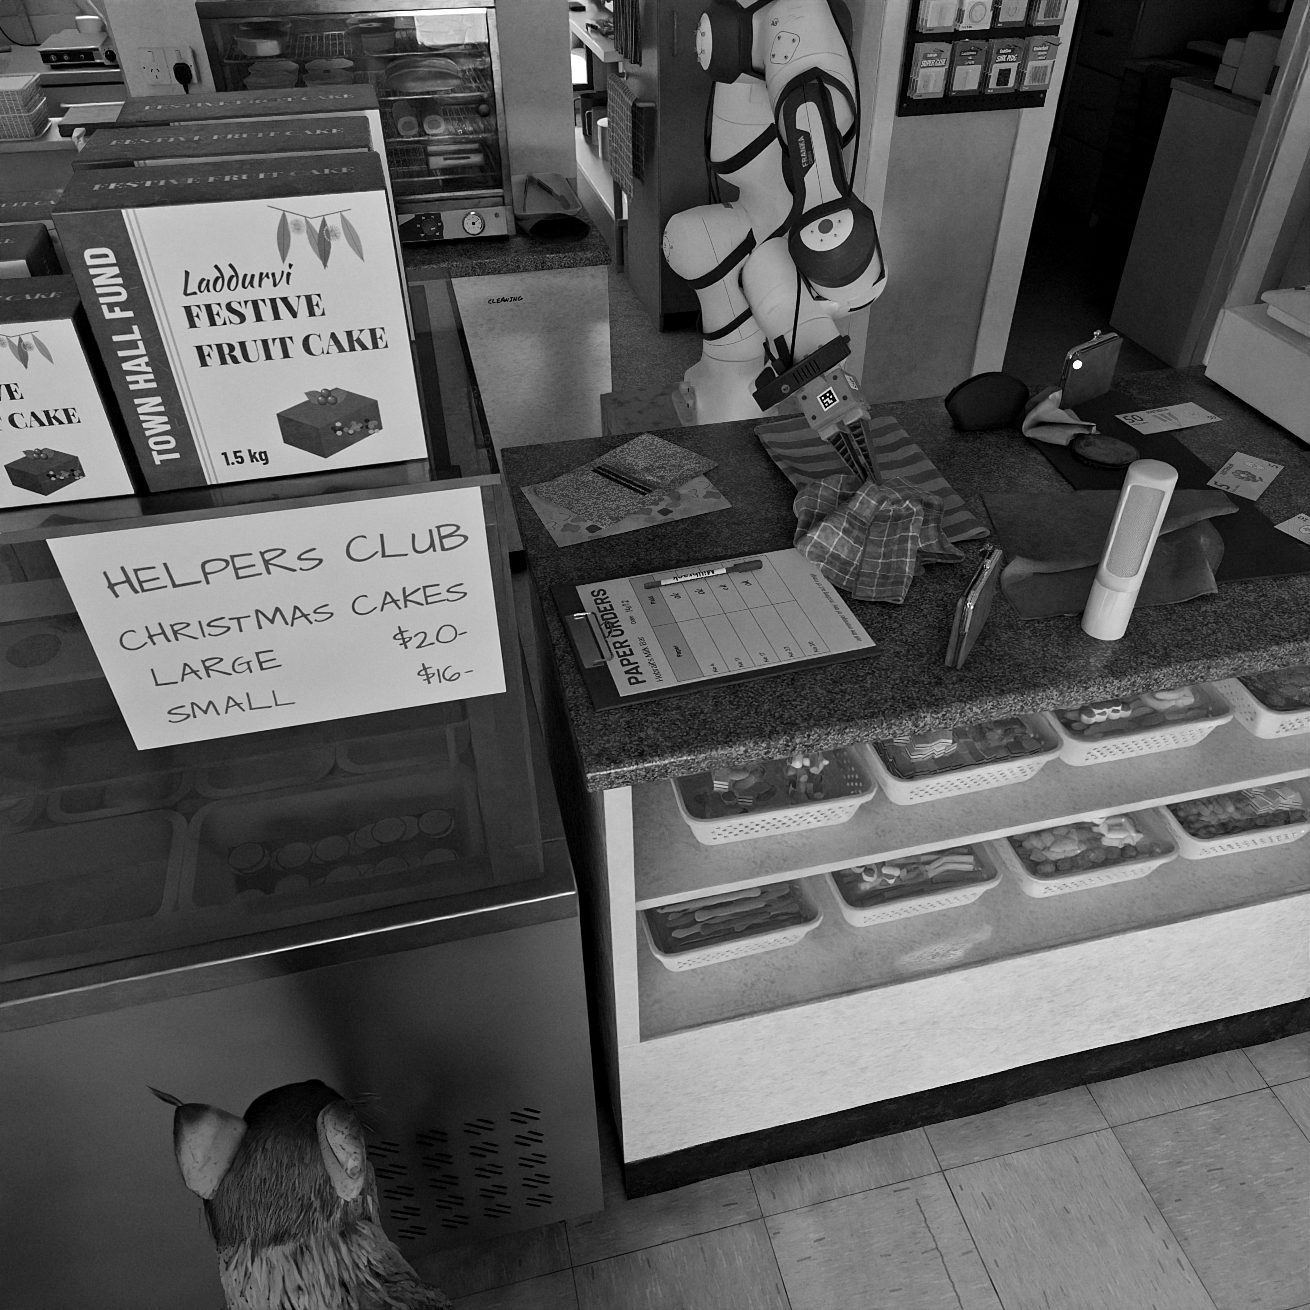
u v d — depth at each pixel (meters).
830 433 1.351
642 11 3.835
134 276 0.695
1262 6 4.849
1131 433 1.587
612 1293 1.573
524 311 2.516
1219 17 4.903
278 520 0.801
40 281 0.750
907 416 1.643
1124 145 4.987
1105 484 1.472
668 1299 1.567
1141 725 1.440
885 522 1.350
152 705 0.875
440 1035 1.233
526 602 2.910
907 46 2.892
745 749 1.085
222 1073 1.178
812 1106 1.641
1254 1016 1.818
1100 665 1.175
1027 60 2.948
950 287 3.386
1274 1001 1.804
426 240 2.442
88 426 0.747
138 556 0.792
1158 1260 1.606
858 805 1.341
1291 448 1.557
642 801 1.400
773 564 1.322
